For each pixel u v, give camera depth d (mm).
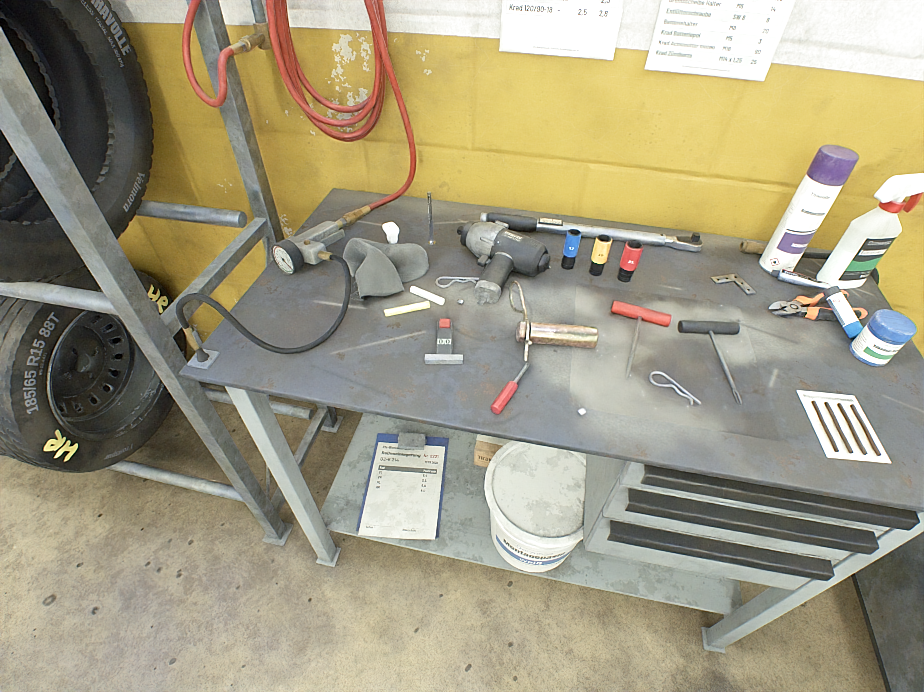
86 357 1567
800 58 785
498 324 816
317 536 1234
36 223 855
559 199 1065
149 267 1516
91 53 899
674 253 975
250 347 770
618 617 1284
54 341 1147
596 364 754
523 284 894
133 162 1017
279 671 1184
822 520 722
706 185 972
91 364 1394
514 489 1108
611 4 788
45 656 1184
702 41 797
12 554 1366
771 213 983
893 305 1065
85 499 1498
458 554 1246
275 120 1070
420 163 1073
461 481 1396
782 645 1232
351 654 1215
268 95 1032
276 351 737
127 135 1000
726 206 994
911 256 977
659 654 1220
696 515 733
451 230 1023
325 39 927
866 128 834
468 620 1277
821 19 741
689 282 907
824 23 743
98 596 1294
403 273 912
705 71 827
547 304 855
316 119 945
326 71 971
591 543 934
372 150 1075
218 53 850
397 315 829
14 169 998
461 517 1318
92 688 1141
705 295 880
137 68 984
